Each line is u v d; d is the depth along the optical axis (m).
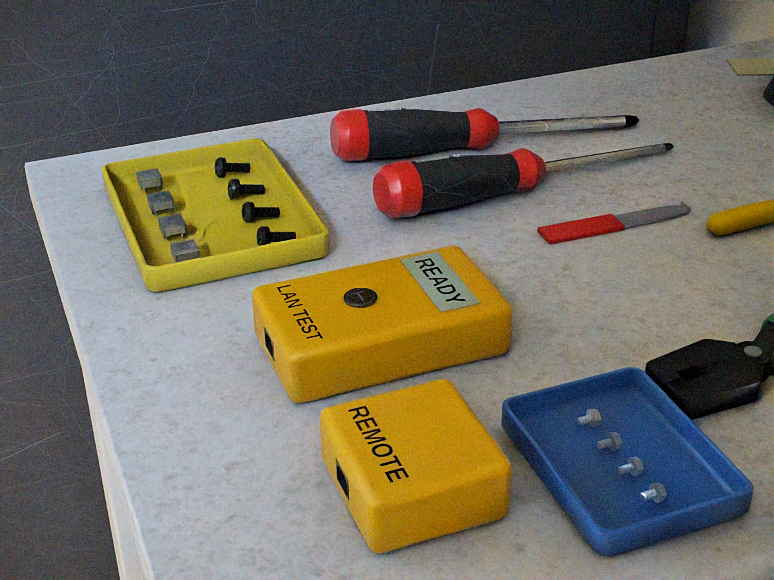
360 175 0.725
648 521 0.452
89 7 0.763
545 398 0.523
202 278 0.619
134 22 0.779
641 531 0.452
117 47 0.783
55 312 0.865
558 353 0.568
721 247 0.649
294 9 0.815
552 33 0.901
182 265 0.611
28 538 0.959
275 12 0.811
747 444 0.510
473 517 0.463
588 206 0.690
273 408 0.534
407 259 0.584
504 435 0.517
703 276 0.625
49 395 0.899
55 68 0.775
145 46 0.789
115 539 0.879
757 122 0.784
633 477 0.490
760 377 0.531
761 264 0.634
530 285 0.619
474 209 0.688
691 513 0.458
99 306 0.606
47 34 0.762
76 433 0.925
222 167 0.708
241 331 0.586
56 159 0.748
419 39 0.862
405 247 0.652
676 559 0.454
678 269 0.631
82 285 0.623
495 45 0.888
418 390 0.496
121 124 0.811
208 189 0.706
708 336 0.579
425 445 0.466
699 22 1.063
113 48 0.782
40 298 0.855
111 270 0.635
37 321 0.863
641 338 0.578
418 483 0.448
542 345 0.573
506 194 0.703
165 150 0.757
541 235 0.660
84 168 0.737
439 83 0.887
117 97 0.800
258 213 0.667
